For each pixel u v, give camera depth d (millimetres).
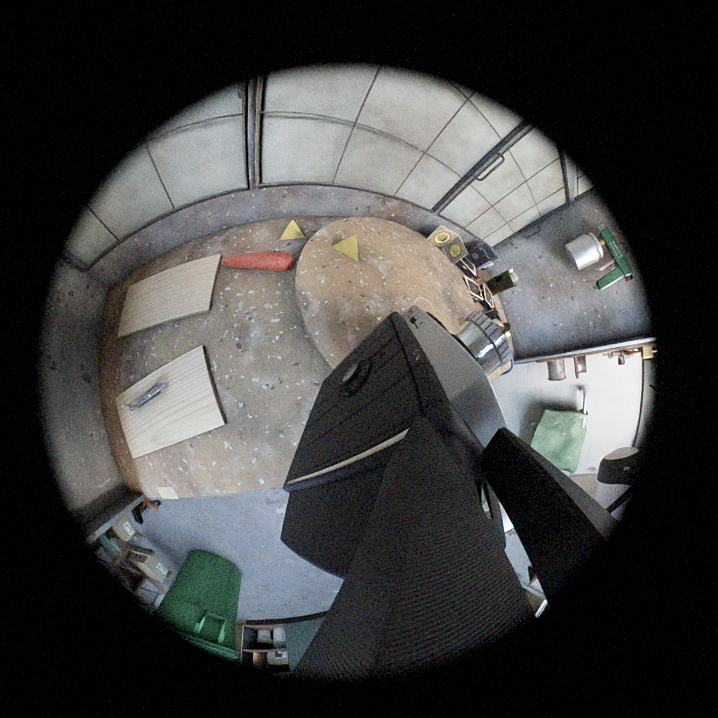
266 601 579
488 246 395
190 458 198
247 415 247
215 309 239
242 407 245
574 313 225
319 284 253
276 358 270
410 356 53
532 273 359
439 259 366
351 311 265
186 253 211
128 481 113
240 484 225
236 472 226
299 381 278
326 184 226
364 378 72
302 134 83
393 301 292
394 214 348
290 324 281
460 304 364
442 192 242
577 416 270
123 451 125
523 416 689
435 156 128
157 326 191
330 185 228
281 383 269
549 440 429
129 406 132
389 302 289
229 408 238
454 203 277
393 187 247
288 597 683
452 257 435
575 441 265
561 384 416
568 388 371
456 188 210
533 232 249
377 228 310
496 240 424
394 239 320
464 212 307
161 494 151
